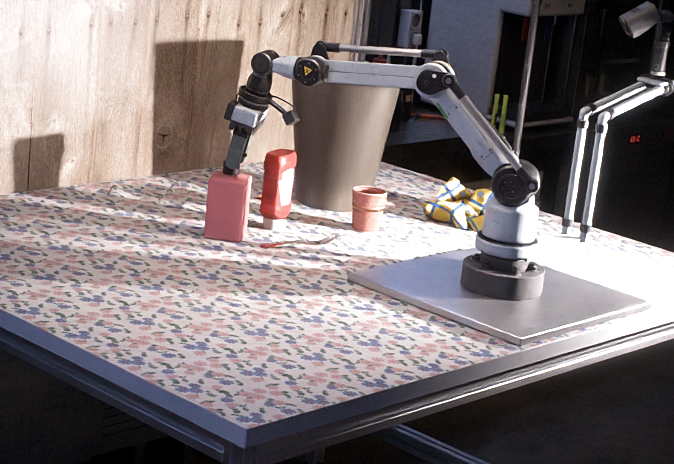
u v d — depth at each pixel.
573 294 3.165
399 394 2.635
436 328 2.927
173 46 3.731
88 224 3.336
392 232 3.527
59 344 2.678
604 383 5.359
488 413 4.987
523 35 5.171
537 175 3.105
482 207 3.657
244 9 3.862
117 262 3.107
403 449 4.179
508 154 3.031
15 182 3.507
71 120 3.573
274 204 3.406
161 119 3.763
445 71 3.087
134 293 2.937
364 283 3.117
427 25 5.453
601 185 5.425
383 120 3.592
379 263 3.287
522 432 4.866
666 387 5.386
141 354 2.640
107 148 3.669
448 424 4.865
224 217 3.310
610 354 3.105
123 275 3.033
